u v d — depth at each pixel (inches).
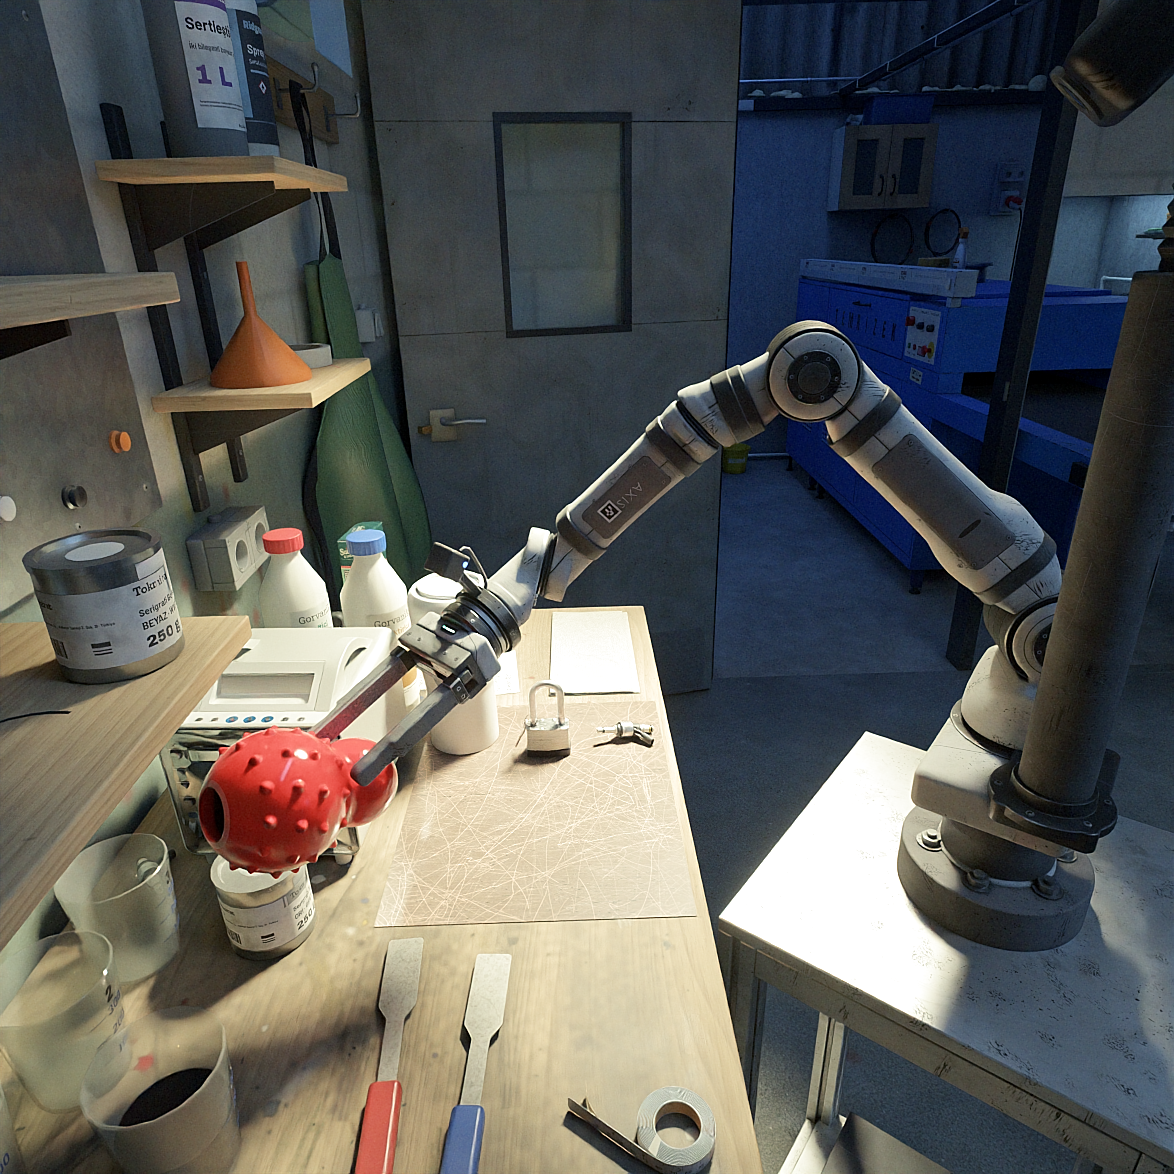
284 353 38.74
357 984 26.70
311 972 27.19
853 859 33.08
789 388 24.07
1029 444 100.32
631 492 26.81
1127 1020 26.06
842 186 190.68
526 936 28.37
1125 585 21.00
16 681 20.39
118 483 33.44
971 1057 25.45
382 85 75.75
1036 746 23.92
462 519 93.94
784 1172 48.93
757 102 190.41
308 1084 23.56
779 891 31.58
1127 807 87.11
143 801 35.65
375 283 81.96
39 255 28.88
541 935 28.40
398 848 32.64
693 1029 24.87
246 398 36.31
